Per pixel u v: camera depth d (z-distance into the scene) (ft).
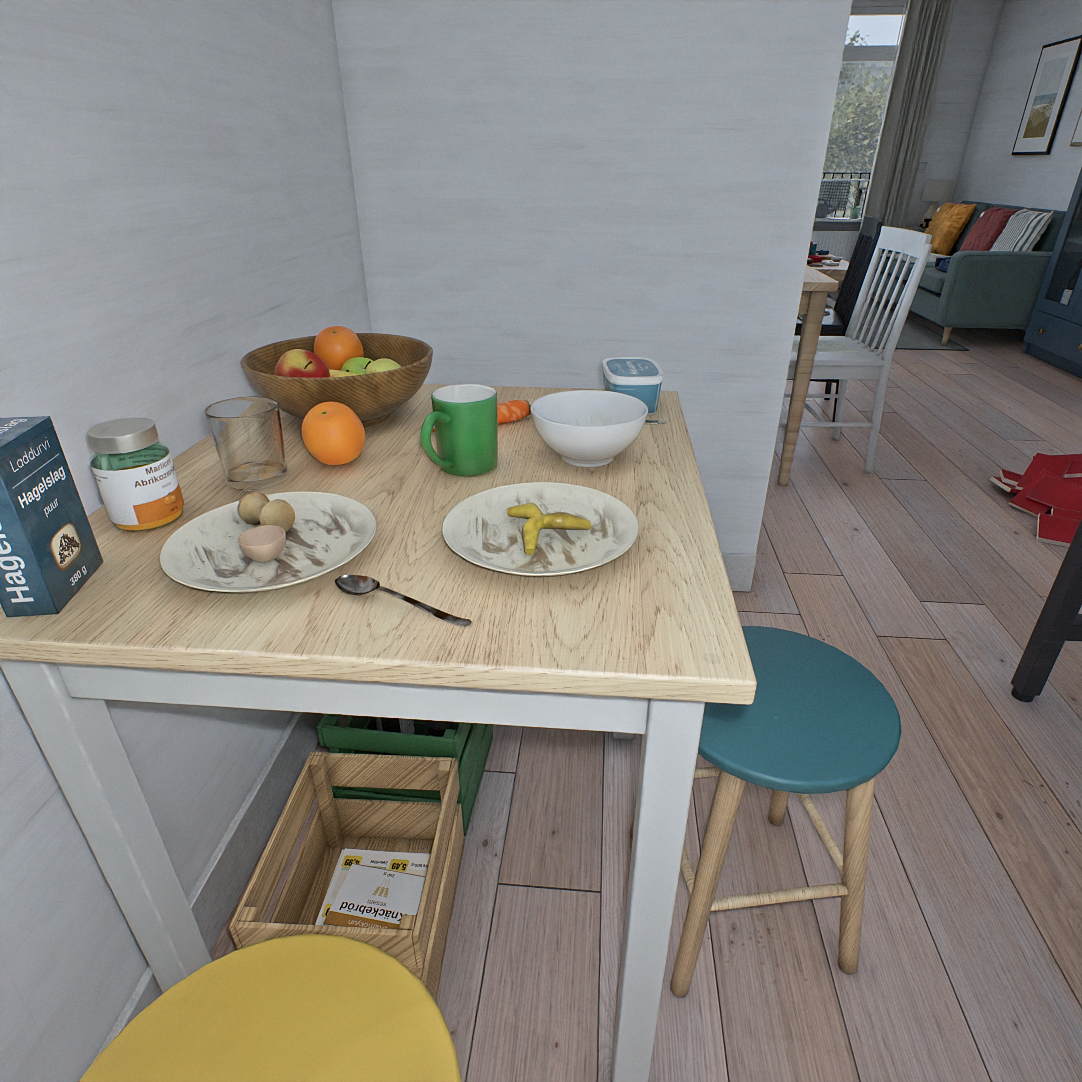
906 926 3.640
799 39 4.449
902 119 18.938
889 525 7.669
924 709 5.087
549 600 1.984
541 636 1.833
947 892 3.810
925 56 18.149
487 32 4.571
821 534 7.478
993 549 7.200
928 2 17.665
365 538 2.190
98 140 2.560
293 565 2.112
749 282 5.188
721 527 6.213
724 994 3.339
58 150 2.379
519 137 4.852
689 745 1.925
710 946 3.544
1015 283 14.263
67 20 2.393
